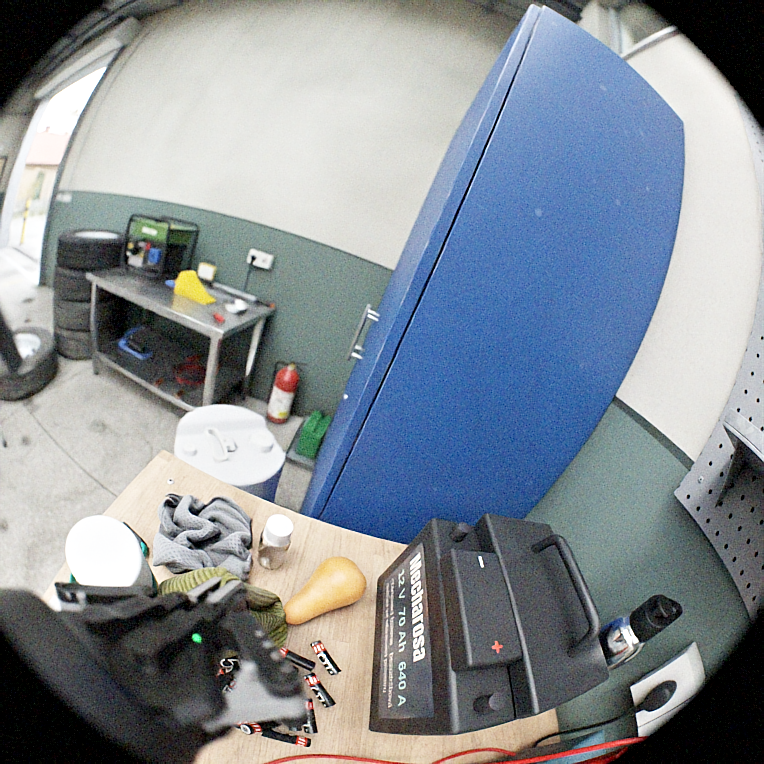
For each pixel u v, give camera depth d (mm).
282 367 2002
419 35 1028
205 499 350
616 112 207
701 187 180
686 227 245
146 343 1700
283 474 1560
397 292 487
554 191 288
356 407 418
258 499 399
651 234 283
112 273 1231
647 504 247
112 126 1178
